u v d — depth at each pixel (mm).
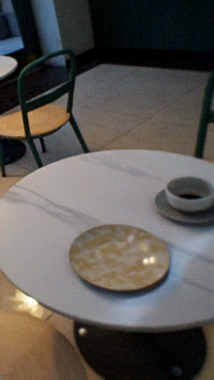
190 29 3083
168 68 3152
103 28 3699
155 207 812
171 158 958
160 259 674
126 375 1094
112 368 1119
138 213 807
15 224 863
